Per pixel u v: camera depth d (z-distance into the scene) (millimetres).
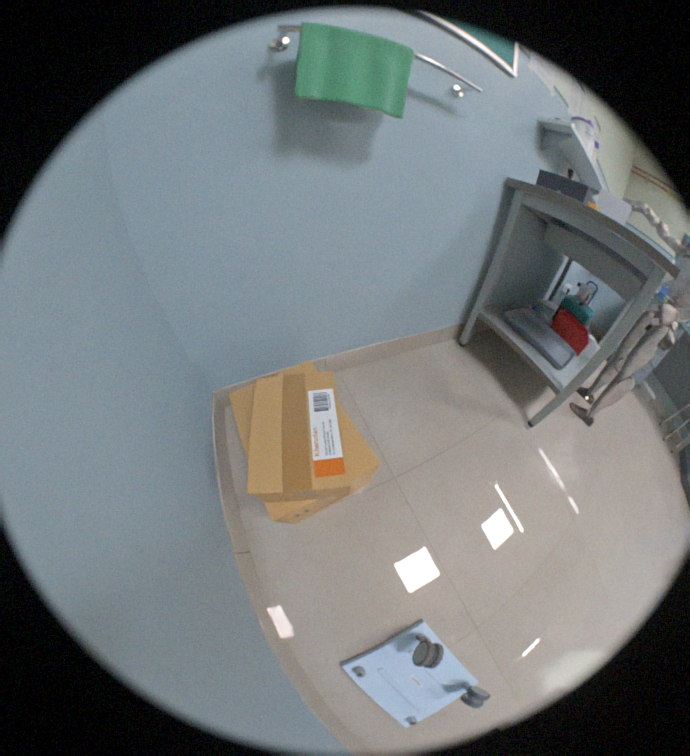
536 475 600
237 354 621
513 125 234
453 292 807
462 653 237
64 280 91
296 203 370
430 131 281
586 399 839
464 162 366
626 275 306
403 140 299
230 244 379
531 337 710
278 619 328
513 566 403
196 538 277
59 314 92
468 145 318
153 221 243
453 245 616
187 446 398
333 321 692
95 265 149
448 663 213
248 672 118
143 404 276
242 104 141
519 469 623
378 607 371
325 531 513
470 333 966
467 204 492
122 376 228
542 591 312
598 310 1408
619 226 170
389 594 396
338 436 359
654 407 821
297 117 206
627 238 165
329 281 573
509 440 703
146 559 139
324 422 375
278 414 380
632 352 420
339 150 296
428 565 447
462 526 515
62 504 59
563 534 428
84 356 143
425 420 759
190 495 331
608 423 734
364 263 568
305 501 380
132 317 270
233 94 113
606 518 403
